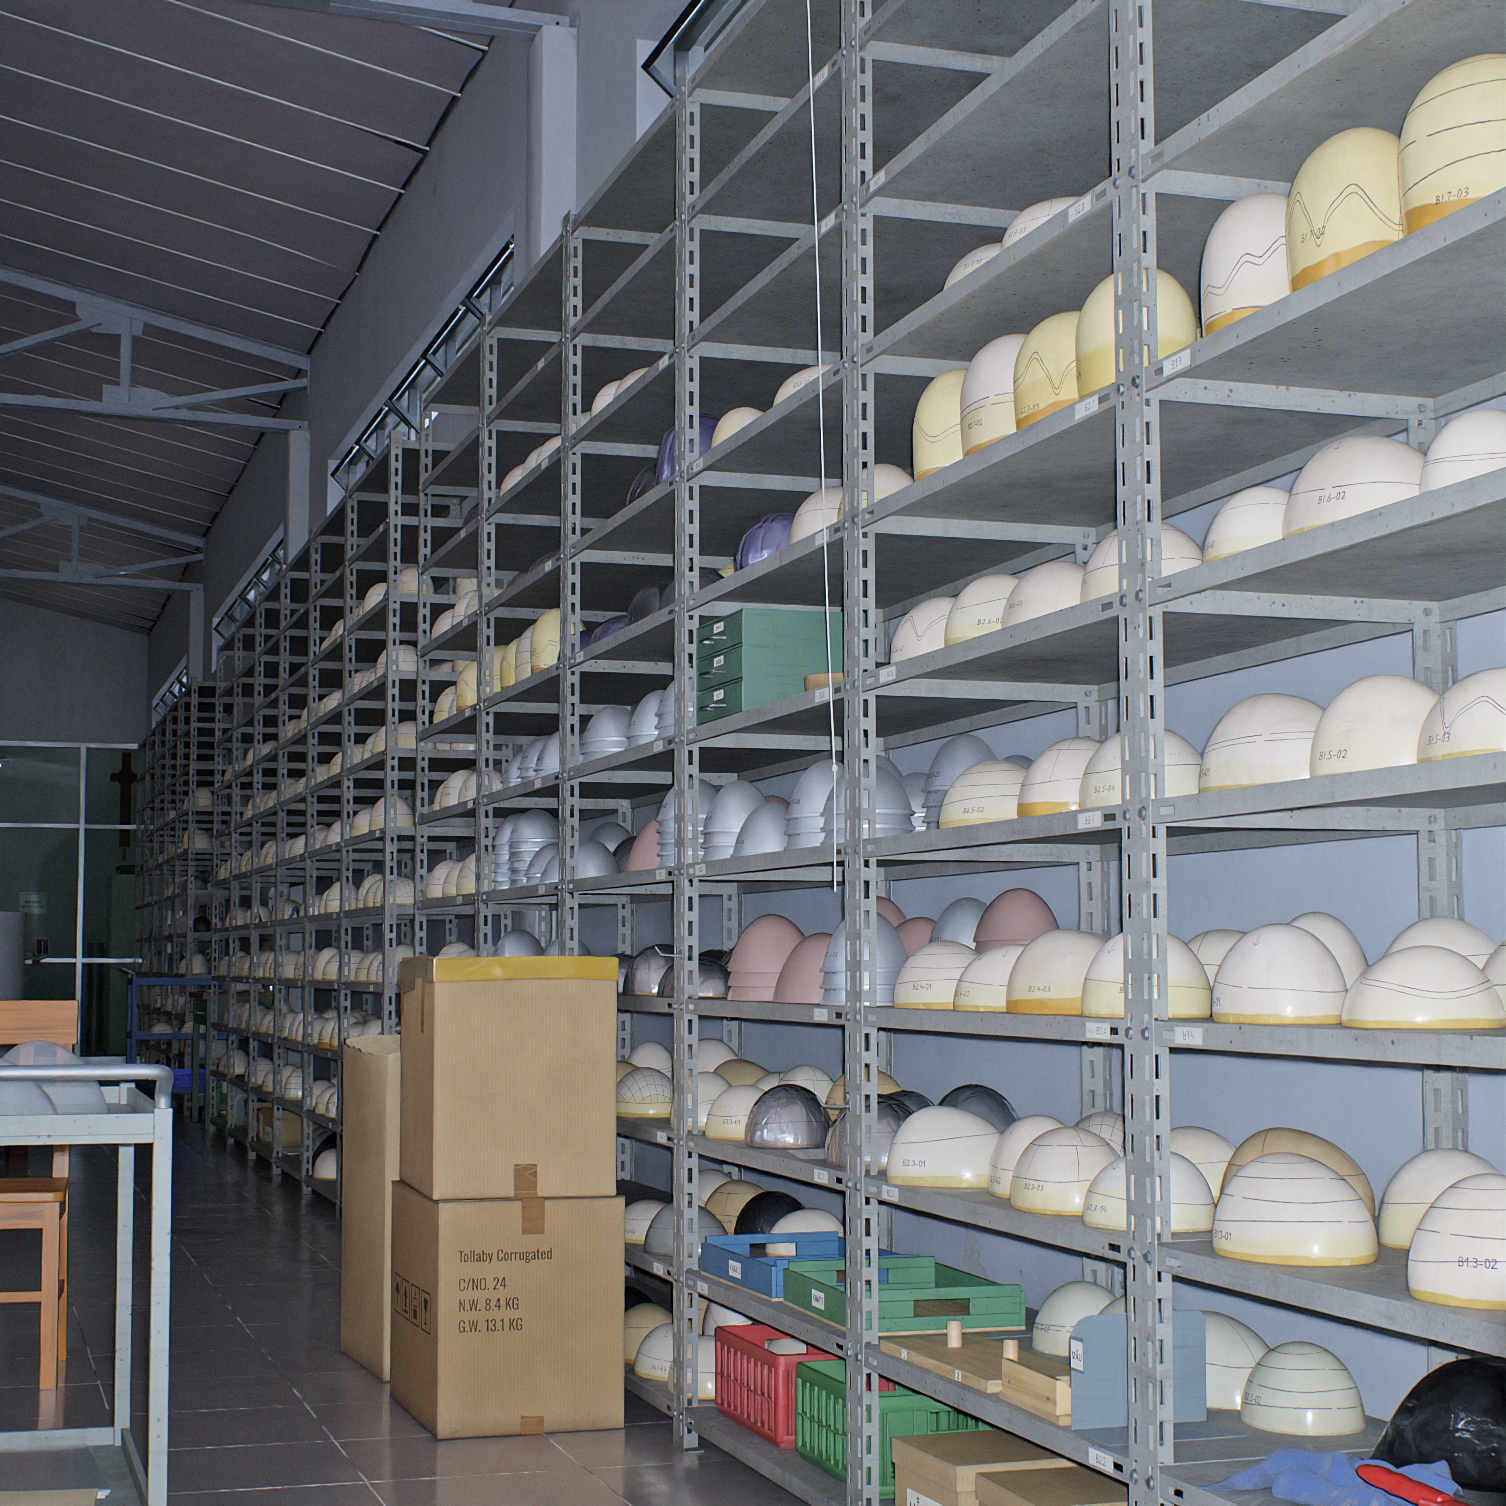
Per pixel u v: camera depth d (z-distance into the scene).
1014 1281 4.742
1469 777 2.403
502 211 9.652
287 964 11.547
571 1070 5.180
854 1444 3.976
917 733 5.006
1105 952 3.249
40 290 14.688
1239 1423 3.292
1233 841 3.749
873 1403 3.987
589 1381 5.136
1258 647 3.691
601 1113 5.190
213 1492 4.518
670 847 5.174
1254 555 2.819
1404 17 2.651
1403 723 2.660
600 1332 5.152
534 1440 5.026
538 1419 5.095
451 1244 5.068
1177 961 3.201
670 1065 6.433
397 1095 5.781
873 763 4.079
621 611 7.160
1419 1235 2.515
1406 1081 3.476
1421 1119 3.437
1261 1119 3.861
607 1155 5.186
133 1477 3.764
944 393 3.877
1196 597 3.129
